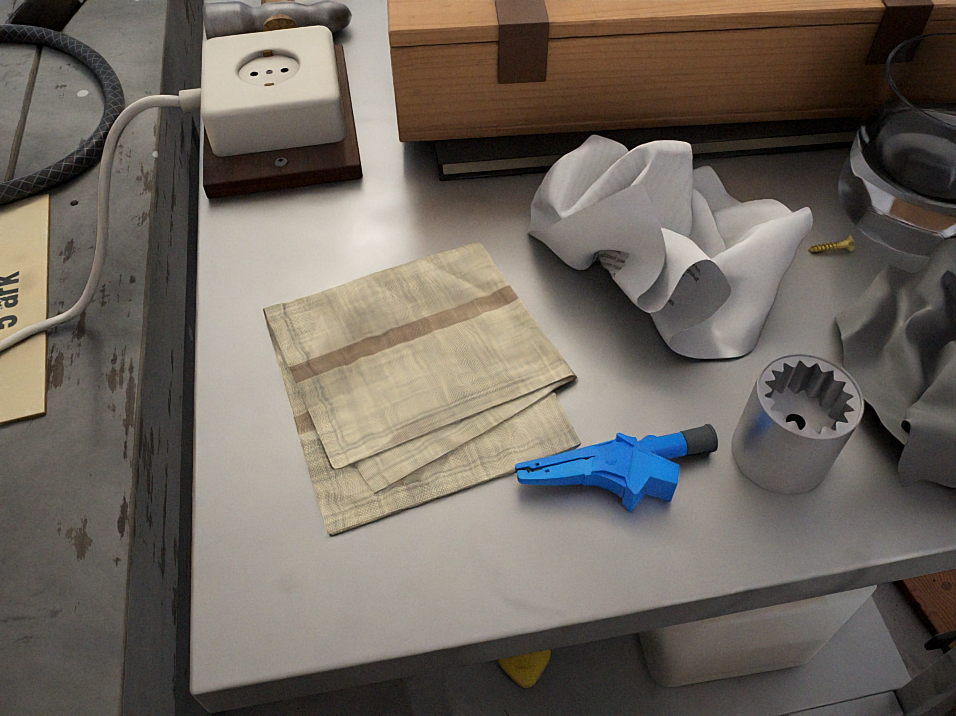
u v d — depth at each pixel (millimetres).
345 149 529
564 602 365
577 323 458
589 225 438
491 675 944
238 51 540
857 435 413
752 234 448
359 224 506
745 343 442
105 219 588
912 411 386
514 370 434
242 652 353
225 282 479
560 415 417
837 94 523
